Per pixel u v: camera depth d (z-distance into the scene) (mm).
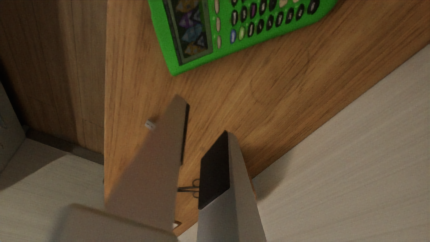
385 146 182
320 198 241
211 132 294
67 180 1239
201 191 72
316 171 255
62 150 1289
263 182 359
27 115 1132
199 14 154
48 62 839
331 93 216
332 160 235
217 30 163
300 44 177
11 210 1025
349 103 224
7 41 757
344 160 220
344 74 195
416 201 152
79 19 683
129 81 231
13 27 709
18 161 1127
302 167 279
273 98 233
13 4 638
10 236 984
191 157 351
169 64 195
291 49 182
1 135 970
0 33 728
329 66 191
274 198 321
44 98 1018
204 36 169
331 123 247
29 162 1157
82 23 695
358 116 214
